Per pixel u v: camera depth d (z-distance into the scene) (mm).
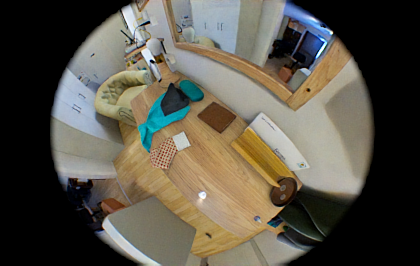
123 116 887
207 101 378
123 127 1386
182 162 298
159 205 860
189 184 272
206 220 871
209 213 233
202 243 667
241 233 188
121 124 1413
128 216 365
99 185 899
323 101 86
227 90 318
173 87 360
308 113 131
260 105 246
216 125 321
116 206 681
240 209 234
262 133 260
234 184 270
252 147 302
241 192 258
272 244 347
